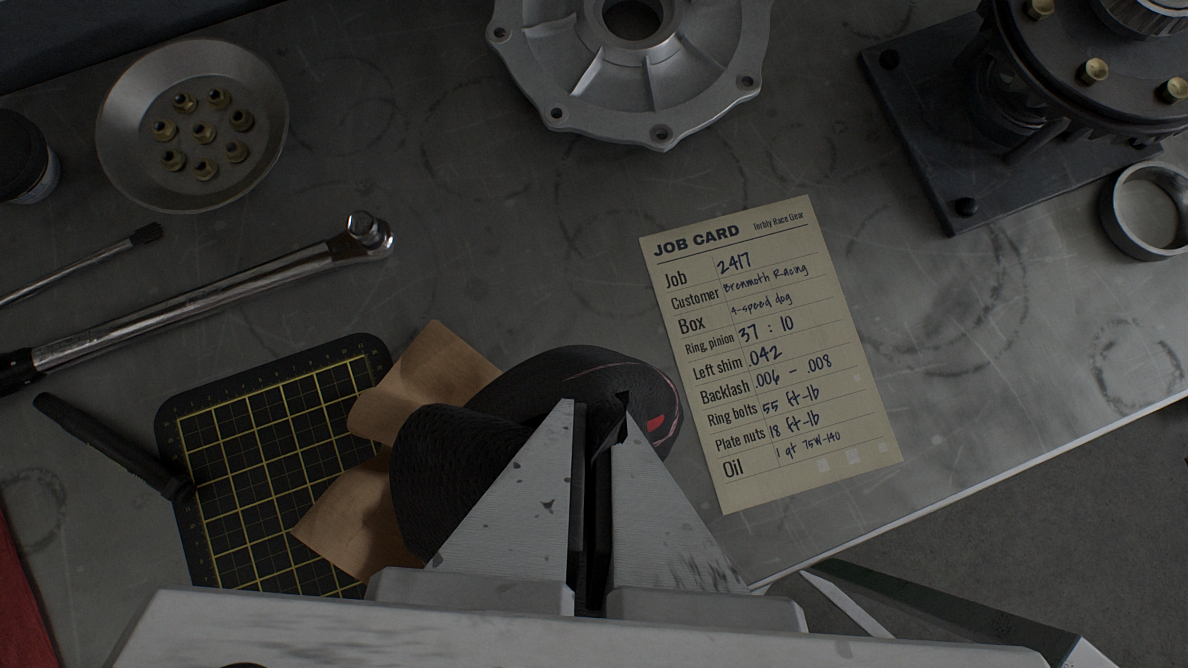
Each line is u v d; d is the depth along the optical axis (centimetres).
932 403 54.8
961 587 135.6
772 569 52.0
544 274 55.8
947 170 57.4
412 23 59.6
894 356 55.5
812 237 57.1
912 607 69.2
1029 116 55.6
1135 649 134.3
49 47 57.1
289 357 53.6
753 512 52.8
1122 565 137.4
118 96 54.5
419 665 5.2
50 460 51.7
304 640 5.2
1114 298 57.0
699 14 56.9
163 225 55.5
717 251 56.6
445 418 14.4
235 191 53.6
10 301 53.2
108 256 54.2
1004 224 58.0
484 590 7.8
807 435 53.9
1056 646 49.2
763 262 56.5
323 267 53.2
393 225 56.1
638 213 57.0
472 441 13.4
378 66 58.8
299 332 54.2
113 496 51.4
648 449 10.4
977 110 57.2
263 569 50.6
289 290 54.8
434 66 58.9
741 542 52.3
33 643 48.6
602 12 57.3
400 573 7.9
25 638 48.7
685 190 57.6
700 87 55.7
